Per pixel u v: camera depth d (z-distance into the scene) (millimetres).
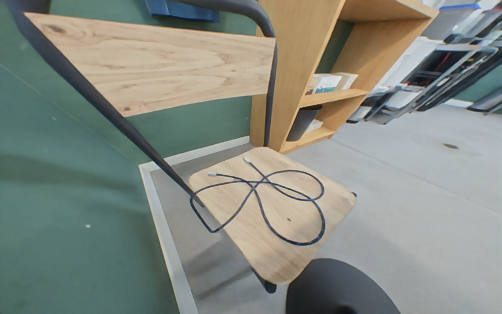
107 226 346
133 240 398
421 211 765
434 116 1988
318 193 343
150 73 195
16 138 279
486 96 2208
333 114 1189
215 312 445
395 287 511
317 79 700
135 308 282
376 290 495
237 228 269
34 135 321
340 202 325
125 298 276
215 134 961
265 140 487
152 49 180
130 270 327
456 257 596
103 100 176
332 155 1142
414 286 515
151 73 195
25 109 343
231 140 1097
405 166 1068
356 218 717
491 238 665
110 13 382
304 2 412
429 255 597
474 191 896
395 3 465
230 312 446
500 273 557
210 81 259
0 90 314
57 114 444
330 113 1204
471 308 476
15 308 158
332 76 755
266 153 464
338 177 945
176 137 817
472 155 1228
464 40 1046
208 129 893
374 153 1190
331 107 1170
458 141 1423
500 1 1574
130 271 325
